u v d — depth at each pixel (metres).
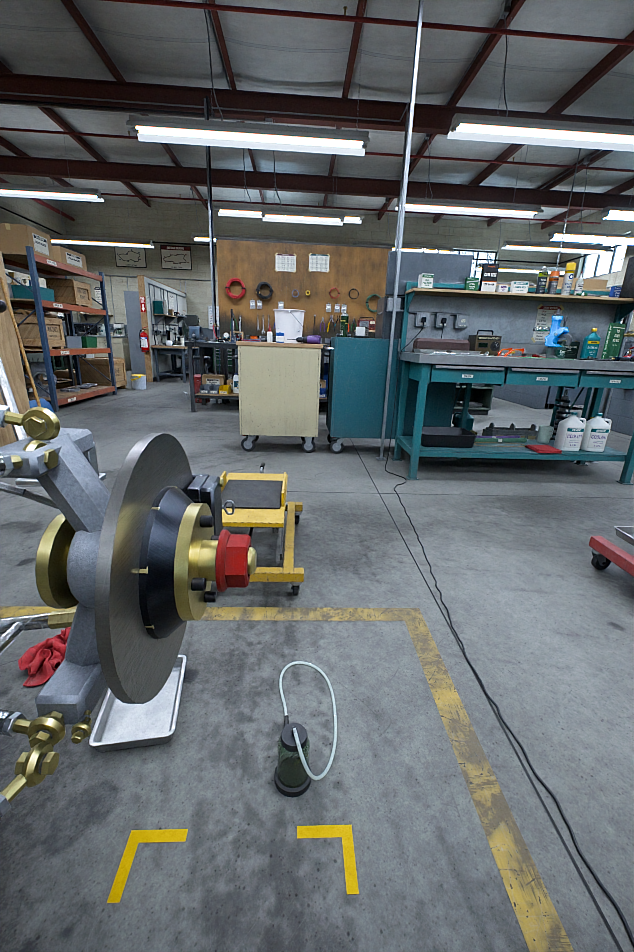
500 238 11.211
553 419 4.039
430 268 3.189
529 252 11.355
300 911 0.714
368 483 2.932
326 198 9.462
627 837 0.843
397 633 1.414
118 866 0.764
